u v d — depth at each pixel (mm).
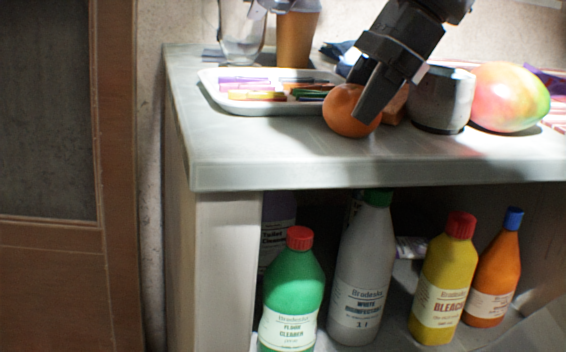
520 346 422
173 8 953
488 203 984
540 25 1168
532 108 574
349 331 765
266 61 864
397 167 509
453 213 741
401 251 1032
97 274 1024
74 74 856
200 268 537
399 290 929
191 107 594
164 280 1207
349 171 497
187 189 586
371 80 497
